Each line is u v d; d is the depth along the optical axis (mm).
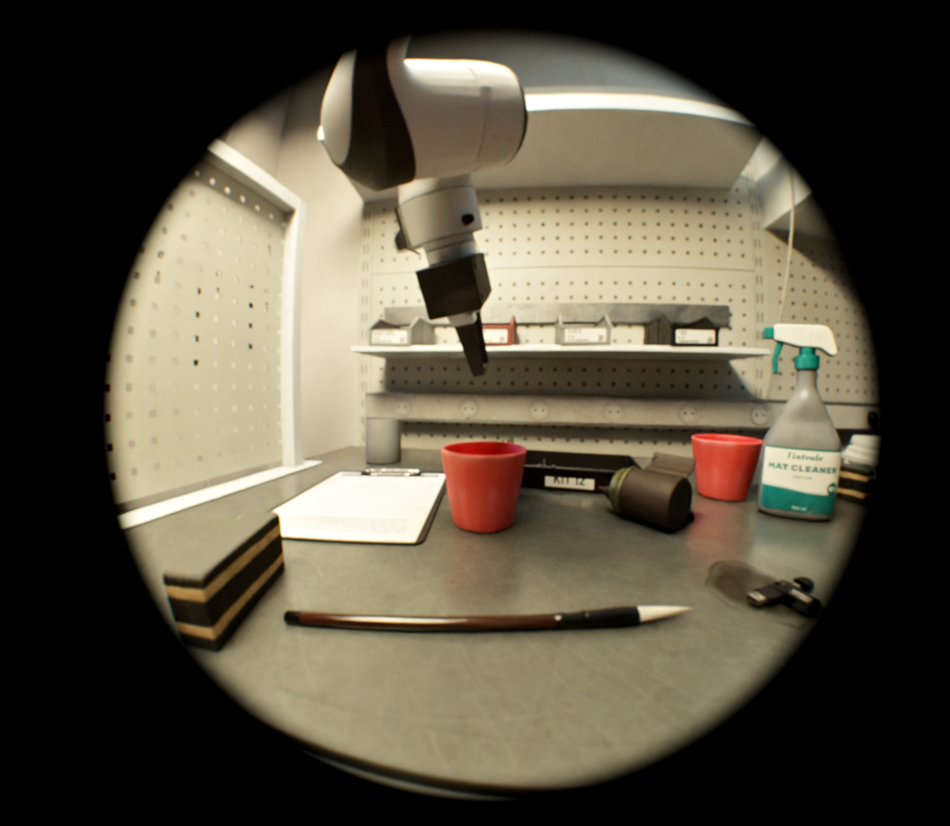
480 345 472
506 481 384
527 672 189
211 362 506
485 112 244
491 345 730
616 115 631
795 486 407
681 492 393
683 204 821
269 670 174
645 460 828
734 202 800
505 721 154
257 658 182
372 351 770
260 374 616
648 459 840
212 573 187
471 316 390
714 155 692
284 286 655
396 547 353
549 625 225
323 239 1027
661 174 781
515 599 266
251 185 533
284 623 220
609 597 266
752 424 788
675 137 664
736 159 687
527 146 735
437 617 227
